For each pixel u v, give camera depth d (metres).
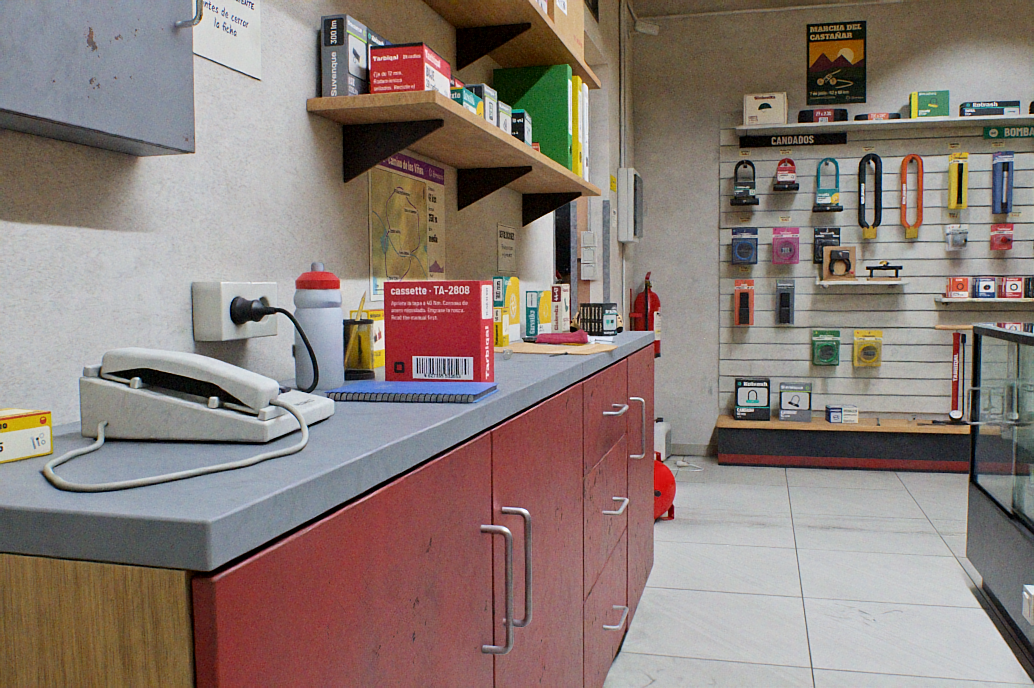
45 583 0.630
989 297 5.044
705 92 5.570
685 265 5.669
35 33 0.877
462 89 1.822
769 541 3.767
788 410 5.351
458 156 2.154
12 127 0.933
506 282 2.504
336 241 1.710
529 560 1.270
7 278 0.953
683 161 5.631
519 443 1.365
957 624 2.805
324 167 1.659
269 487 0.692
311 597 0.731
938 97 5.063
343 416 1.078
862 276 5.404
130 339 1.147
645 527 2.905
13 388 0.963
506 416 1.294
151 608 0.609
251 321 1.336
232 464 0.758
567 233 5.824
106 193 1.101
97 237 1.087
